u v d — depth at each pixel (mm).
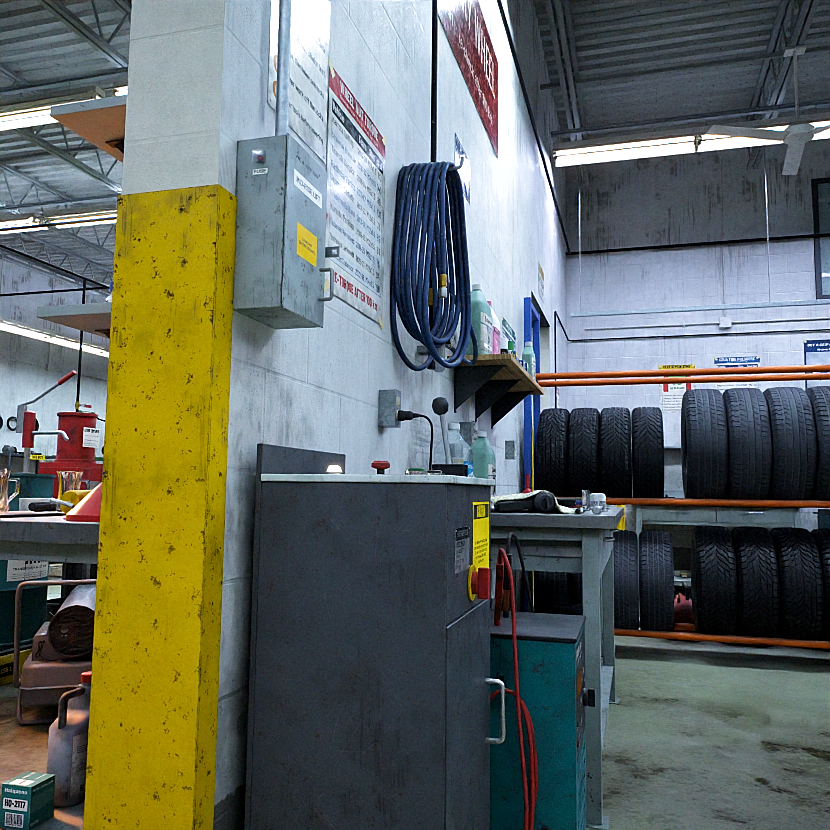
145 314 1356
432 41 2675
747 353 7716
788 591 4187
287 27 1506
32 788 1786
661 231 8077
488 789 1607
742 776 2626
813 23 6105
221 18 1381
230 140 1392
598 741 2240
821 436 4207
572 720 1744
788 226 7730
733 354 7752
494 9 4152
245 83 1450
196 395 1310
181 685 1262
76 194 9883
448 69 3075
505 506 2409
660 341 7965
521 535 2367
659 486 4514
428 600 1287
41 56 6718
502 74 4377
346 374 1932
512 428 4517
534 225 5691
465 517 1445
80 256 12384
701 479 4400
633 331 8052
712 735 3069
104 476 1345
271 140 1395
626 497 4633
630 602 4438
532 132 5668
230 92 1395
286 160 1380
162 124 1393
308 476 1366
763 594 4216
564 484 4675
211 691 1291
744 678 4028
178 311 1337
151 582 1297
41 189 9677
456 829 1325
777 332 7637
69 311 1495
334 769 1303
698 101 7341
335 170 1876
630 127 6674
